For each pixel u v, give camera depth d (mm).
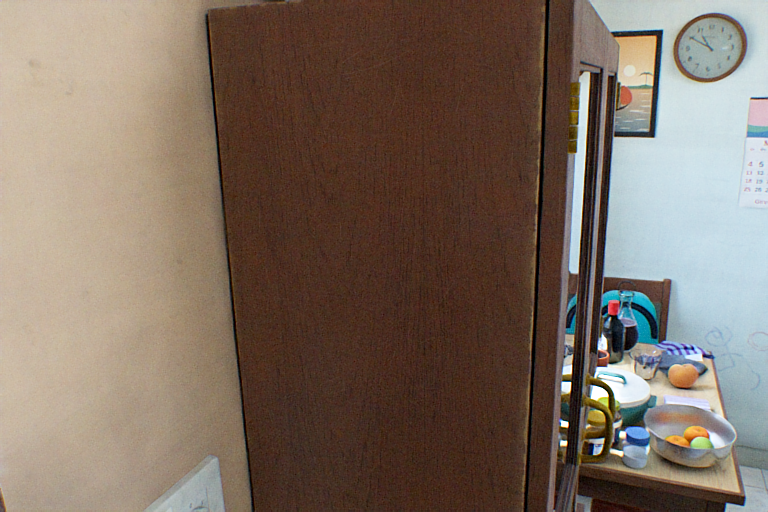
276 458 605
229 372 598
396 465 550
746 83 2389
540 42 413
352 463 569
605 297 2584
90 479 445
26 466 394
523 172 440
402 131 468
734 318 2626
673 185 2589
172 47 489
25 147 377
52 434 412
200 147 532
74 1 400
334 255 519
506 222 454
